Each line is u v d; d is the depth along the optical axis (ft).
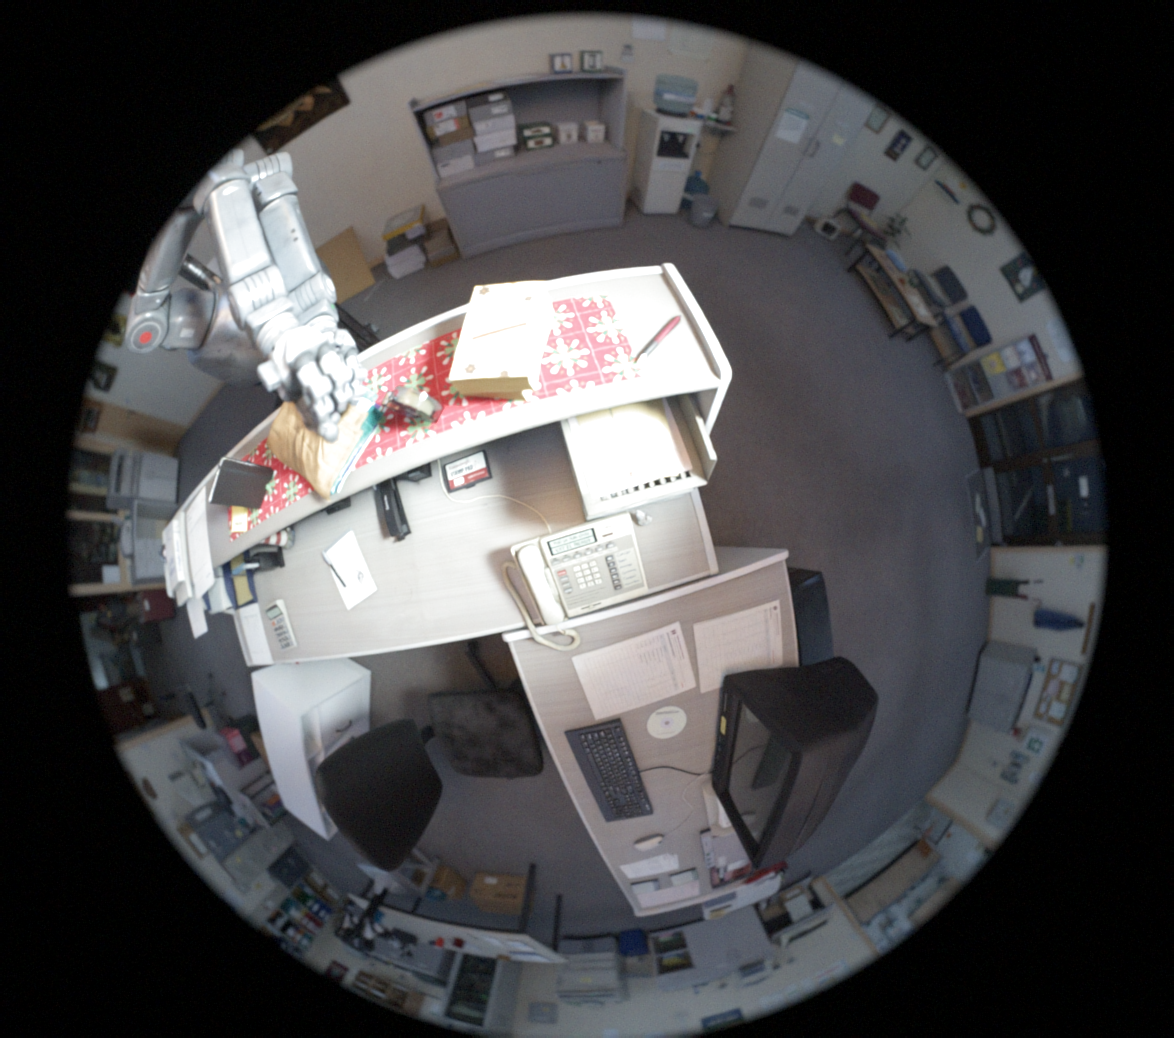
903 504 4.957
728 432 4.999
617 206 4.566
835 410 5.028
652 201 4.744
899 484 4.974
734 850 2.237
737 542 4.931
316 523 2.522
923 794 4.489
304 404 0.827
